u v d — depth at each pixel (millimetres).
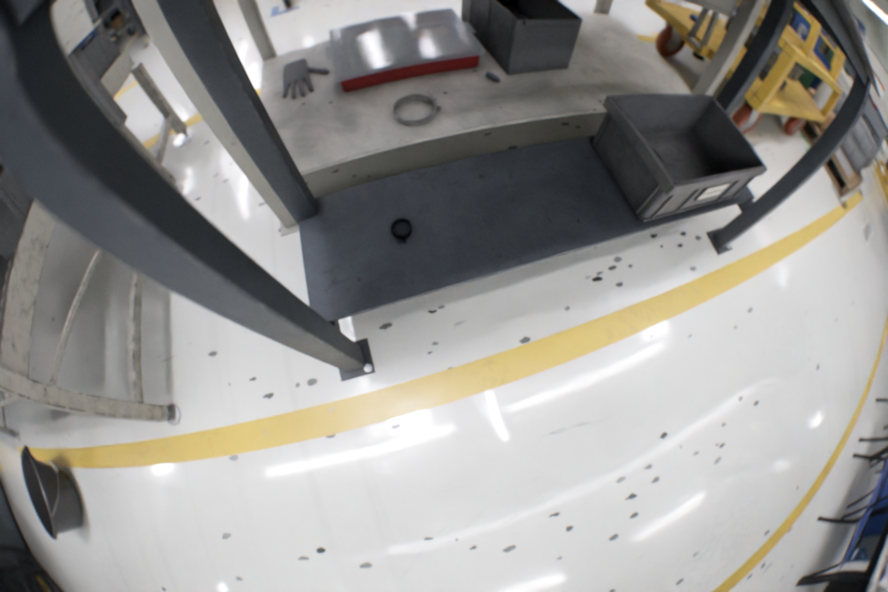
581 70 849
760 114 902
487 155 717
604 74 847
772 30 356
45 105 60
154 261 185
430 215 662
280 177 533
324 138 749
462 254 630
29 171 72
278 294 354
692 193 578
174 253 188
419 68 800
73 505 497
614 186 688
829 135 340
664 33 1114
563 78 830
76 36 280
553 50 773
